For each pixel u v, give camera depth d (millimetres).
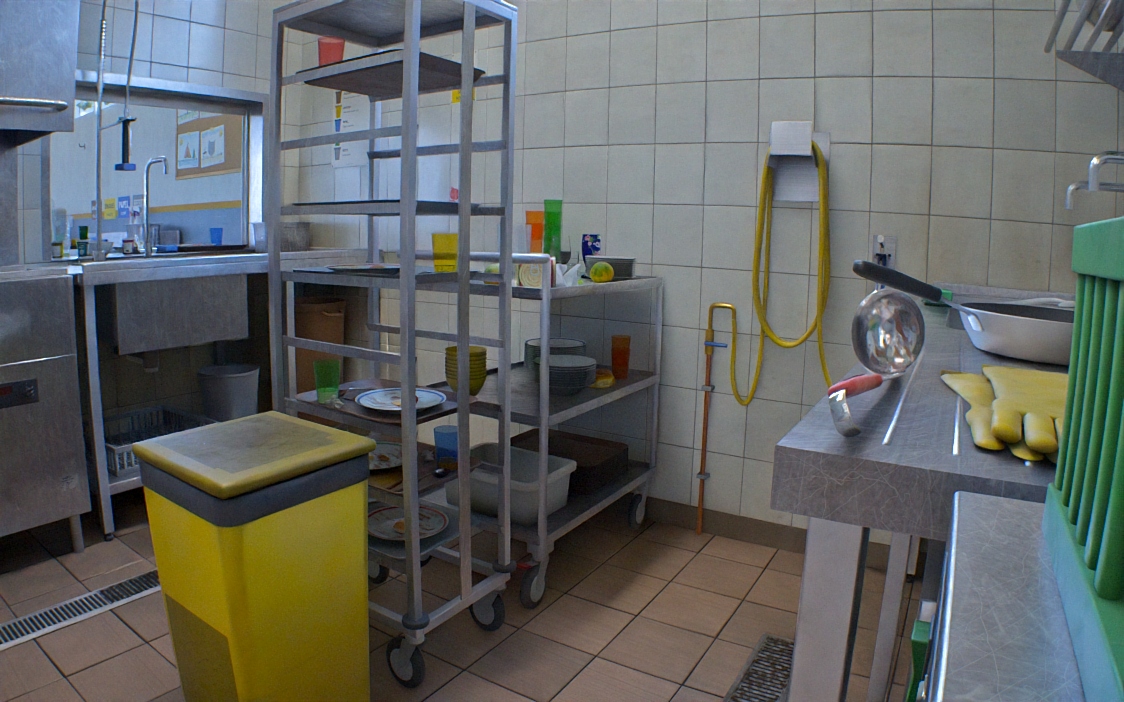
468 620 2013
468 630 1959
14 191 2327
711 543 2586
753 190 2454
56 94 1911
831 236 2328
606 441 2702
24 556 2071
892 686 1673
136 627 1779
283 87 3549
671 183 2612
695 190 2566
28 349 1938
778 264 2436
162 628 1797
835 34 2236
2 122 1769
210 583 1227
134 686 1524
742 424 2566
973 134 2044
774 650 1870
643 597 2182
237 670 1230
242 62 3305
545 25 2816
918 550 2215
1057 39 1864
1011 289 2001
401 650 1643
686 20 2506
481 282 2386
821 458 444
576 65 2763
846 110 2251
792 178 2372
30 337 1941
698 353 2629
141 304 2332
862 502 433
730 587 2245
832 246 2330
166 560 1323
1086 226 262
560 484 2286
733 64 2436
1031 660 205
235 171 4004
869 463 428
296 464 1289
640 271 2717
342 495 1404
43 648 1597
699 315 2614
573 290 2063
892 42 2141
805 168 2344
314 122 3607
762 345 2466
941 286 2116
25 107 1827
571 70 2777
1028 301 1490
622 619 2050
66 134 5520
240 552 1193
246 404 2938
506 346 1826
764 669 1776
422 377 3362
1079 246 276
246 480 1189
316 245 3681
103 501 2251
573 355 2476
